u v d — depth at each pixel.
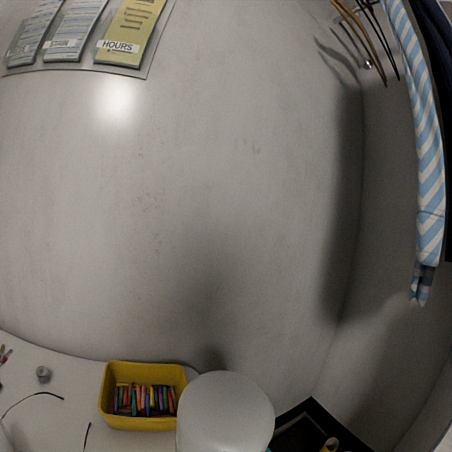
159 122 0.308
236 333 0.441
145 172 0.309
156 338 0.350
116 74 0.254
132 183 0.301
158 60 0.285
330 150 0.532
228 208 0.391
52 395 0.143
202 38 0.315
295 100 0.444
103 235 0.286
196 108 0.335
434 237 0.131
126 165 0.292
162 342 0.357
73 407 0.154
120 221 0.299
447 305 0.261
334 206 0.567
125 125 0.281
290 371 0.582
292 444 0.530
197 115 0.338
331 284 0.616
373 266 0.590
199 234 0.370
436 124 0.115
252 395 0.112
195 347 0.394
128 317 0.320
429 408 0.153
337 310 0.675
